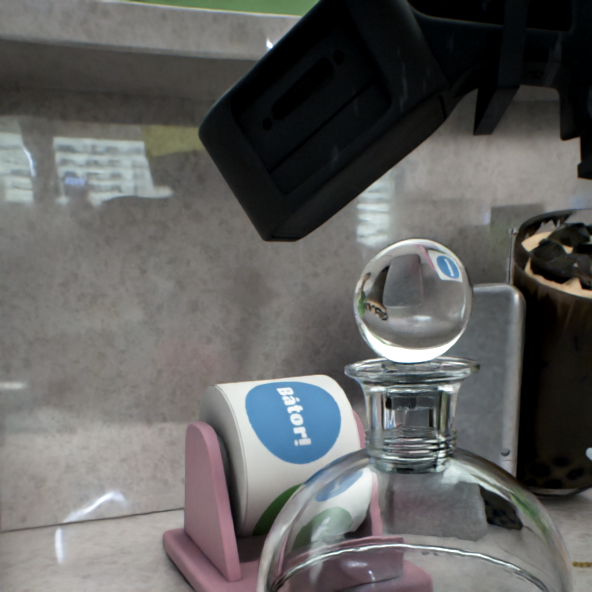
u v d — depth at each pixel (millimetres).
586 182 469
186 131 393
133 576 350
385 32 151
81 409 411
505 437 377
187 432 334
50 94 372
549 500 436
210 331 421
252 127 161
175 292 410
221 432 322
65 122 376
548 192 463
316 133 159
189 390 426
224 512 309
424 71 153
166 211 399
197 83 358
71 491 421
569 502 432
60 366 402
